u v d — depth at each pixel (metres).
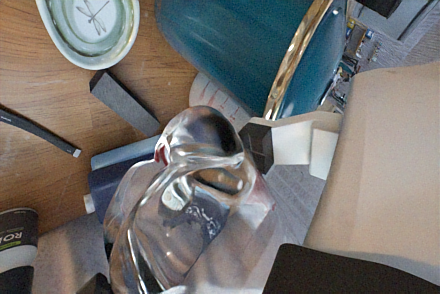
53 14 0.093
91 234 0.248
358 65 4.741
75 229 0.228
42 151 0.145
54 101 0.136
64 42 0.109
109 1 0.126
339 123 0.052
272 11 0.078
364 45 4.397
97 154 0.216
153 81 0.228
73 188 0.206
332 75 0.090
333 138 0.051
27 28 0.094
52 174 0.168
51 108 0.136
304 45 0.062
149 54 0.200
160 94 0.249
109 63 0.150
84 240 0.227
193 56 0.141
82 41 0.126
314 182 0.655
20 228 0.137
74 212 0.226
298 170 0.654
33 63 0.106
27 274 0.124
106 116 0.199
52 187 0.175
